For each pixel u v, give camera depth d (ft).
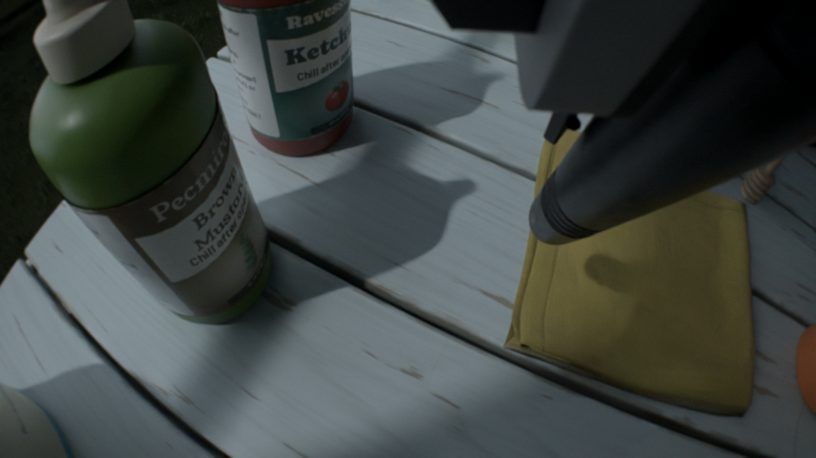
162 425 0.488
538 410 0.543
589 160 0.167
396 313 0.612
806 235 0.748
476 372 0.571
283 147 0.722
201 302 0.497
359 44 0.954
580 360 0.547
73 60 0.237
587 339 0.584
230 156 0.421
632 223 0.706
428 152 0.778
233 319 0.587
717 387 0.515
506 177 0.759
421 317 0.645
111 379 0.510
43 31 0.217
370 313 0.609
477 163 0.771
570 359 0.542
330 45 0.585
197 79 0.325
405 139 0.792
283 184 0.722
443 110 0.842
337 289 0.626
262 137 0.719
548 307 0.608
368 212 0.701
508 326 0.610
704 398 0.522
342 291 0.625
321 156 0.759
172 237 0.381
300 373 0.554
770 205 0.787
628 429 0.525
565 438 0.520
